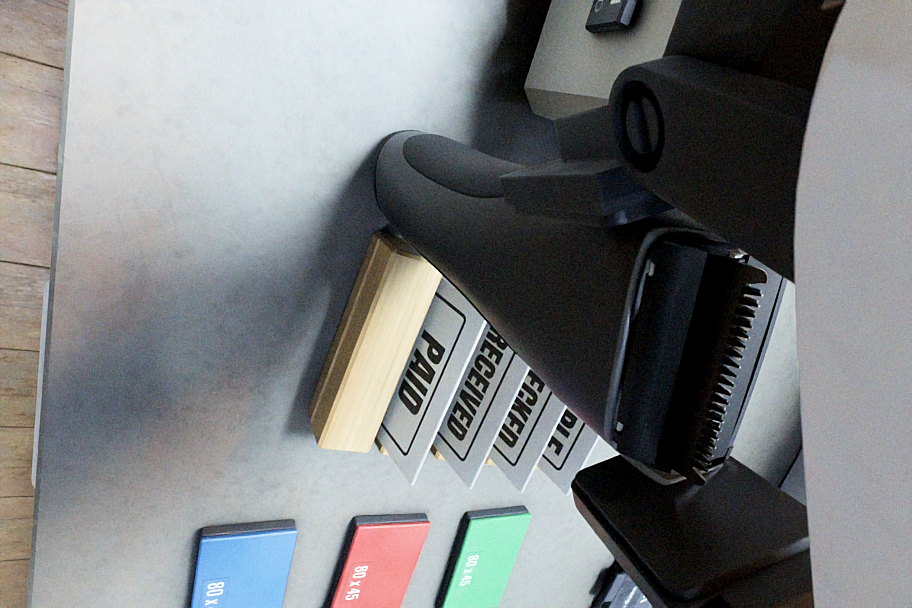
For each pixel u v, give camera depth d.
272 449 0.264
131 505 0.247
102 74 0.179
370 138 0.222
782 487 0.490
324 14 0.198
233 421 0.250
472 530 0.334
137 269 0.208
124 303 0.211
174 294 0.217
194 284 0.218
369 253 0.236
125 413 0.228
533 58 0.221
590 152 0.080
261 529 0.274
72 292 0.202
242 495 0.268
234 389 0.244
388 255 0.218
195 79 0.190
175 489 0.252
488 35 0.224
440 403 0.224
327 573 0.313
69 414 0.219
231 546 0.266
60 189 0.188
